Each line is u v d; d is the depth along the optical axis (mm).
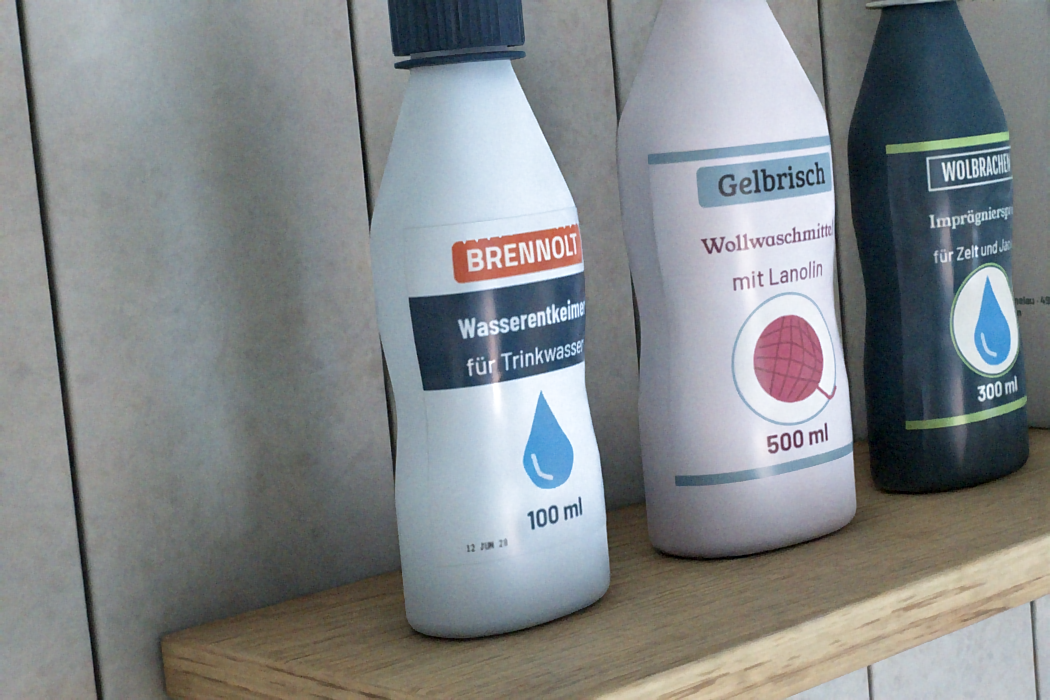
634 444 776
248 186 656
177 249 638
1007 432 754
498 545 589
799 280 672
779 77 667
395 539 699
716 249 653
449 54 588
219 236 649
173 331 638
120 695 628
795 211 667
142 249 630
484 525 587
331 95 677
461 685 547
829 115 851
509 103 599
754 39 665
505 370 589
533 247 594
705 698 553
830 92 850
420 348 582
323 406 677
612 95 765
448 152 582
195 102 642
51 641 611
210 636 626
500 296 585
